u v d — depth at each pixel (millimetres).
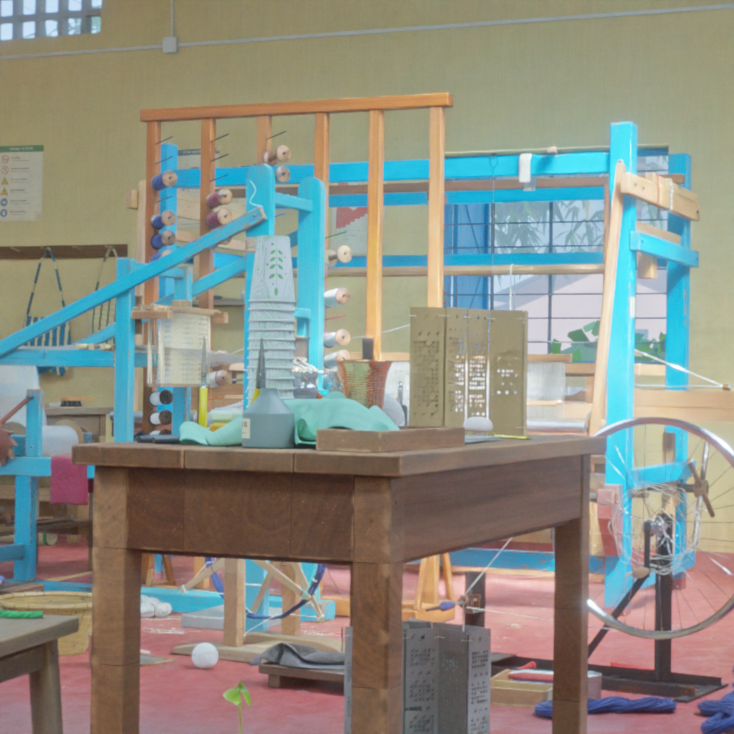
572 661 3255
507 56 8641
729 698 4530
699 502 7384
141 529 2539
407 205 8079
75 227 9607
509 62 8636
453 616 6487
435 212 6357
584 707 3275
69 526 7863
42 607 5421
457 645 3152
